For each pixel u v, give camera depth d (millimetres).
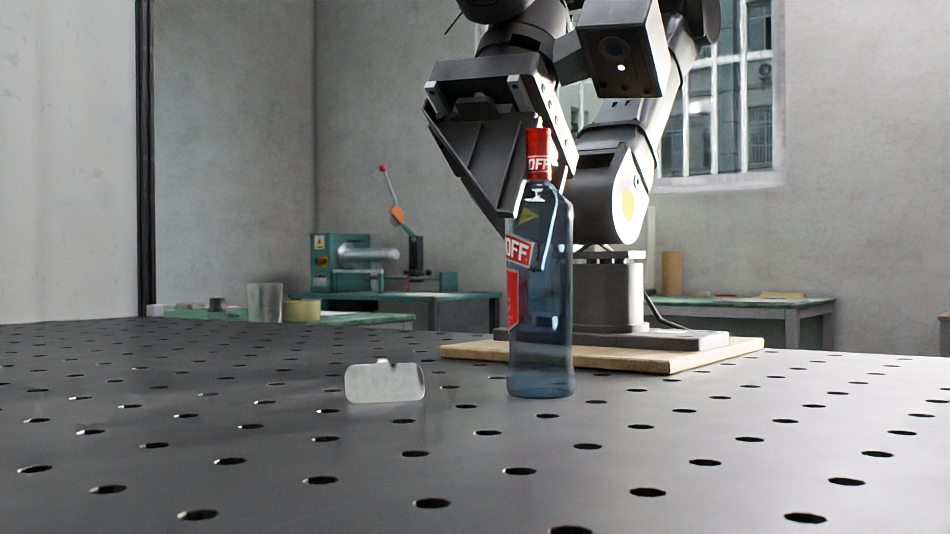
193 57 4501
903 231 3359
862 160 3443
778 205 3636
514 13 559
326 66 5162
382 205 4916
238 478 310
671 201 3912
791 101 3601
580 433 386
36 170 1186
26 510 271
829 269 3520
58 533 247
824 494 282
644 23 522
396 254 4337
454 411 446
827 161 3520
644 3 531
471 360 678
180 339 889
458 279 4610
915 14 3326
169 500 281
